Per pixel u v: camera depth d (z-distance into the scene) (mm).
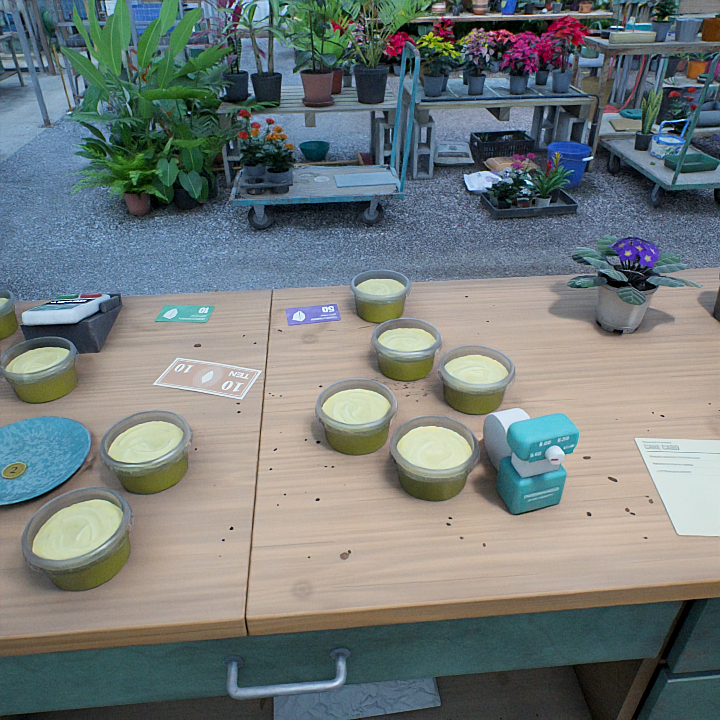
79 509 619
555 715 909
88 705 660
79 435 751
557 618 641
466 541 630
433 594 580
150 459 677
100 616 565
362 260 3300
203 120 4484
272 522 653
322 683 610
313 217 3800
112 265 3282
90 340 910
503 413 686
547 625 646
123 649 608
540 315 1000
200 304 1042
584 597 588
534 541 629
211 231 3646
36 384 802
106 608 571
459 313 1008
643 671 759
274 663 644
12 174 4557
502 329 966
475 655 668
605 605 599
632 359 895
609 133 4509
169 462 672
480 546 625
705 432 763
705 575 594
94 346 917
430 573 599
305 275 3161
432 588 585
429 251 3381
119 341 949
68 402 826
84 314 900
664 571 598
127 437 707
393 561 611
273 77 3943
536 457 607
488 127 5527
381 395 767
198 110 4400
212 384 853
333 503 674
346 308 1026
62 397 835
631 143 4345
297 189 3630
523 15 7530
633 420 783
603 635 667
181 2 7029
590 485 692
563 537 633
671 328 963
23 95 6850
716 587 597
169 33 6036
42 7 7772
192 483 701
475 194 4101
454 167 4591
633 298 869
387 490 689
